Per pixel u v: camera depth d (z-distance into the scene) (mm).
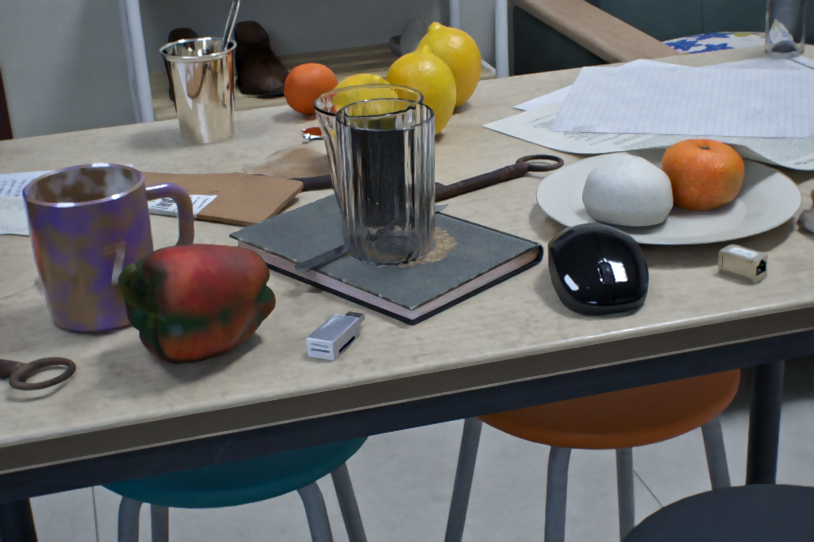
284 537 1923
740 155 1046
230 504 1240
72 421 769
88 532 1960
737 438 2103
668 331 843
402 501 1991
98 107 2416
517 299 887
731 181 986
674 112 1228
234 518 1973
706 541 1115
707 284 893
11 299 930
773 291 878
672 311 859
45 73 2368
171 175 1129
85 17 2349
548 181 1041
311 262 915
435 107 1170
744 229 941
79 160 1199
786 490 1177
